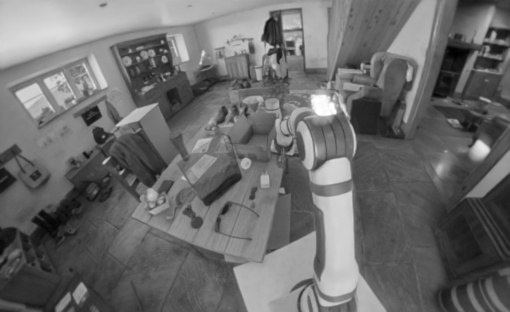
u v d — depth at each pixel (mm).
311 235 596
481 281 372
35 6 537
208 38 4861
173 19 2991
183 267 1138
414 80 1501
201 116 3420
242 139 964
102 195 1912
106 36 2108
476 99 2216
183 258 1202
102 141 2293
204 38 4885
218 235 601
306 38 4157
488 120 1106
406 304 617
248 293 465
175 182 876
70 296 846
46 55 1344
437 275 657
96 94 2301
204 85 5169
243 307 868
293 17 7142
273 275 504
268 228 594
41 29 803
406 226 1018
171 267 1141
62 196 1784
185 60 4816
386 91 1760
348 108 2104
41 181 1439
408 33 1415
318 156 183
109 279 1032
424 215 1022
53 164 1669
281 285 471
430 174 1302
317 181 198
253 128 1083
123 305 863
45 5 591
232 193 758
